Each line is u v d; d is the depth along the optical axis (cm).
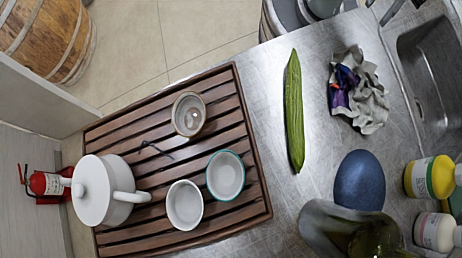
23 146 91.8
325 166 37.0
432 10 43.9
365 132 36.9
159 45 143.9
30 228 80.5
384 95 36.8
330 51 42.5
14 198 74.6
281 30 90.1
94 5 161.7
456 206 27.9
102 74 142.5
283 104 40.5
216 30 143.2
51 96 86.1
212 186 30.8
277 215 35.6
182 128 34.2
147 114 36.9
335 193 35.1
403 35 43.8
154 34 146.6
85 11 135.1
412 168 32.3
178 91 37.5
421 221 29.9
